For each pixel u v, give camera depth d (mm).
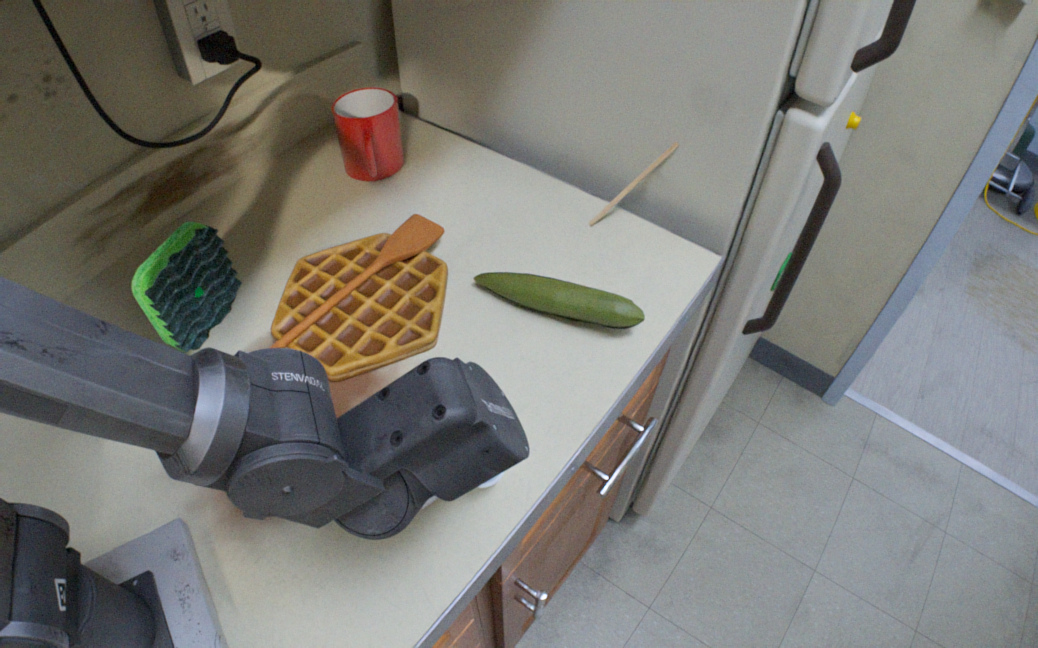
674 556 1315
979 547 1279
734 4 492
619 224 685
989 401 1580
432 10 726
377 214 694
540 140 762
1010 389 1608
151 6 545
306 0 706
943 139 981
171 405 195
